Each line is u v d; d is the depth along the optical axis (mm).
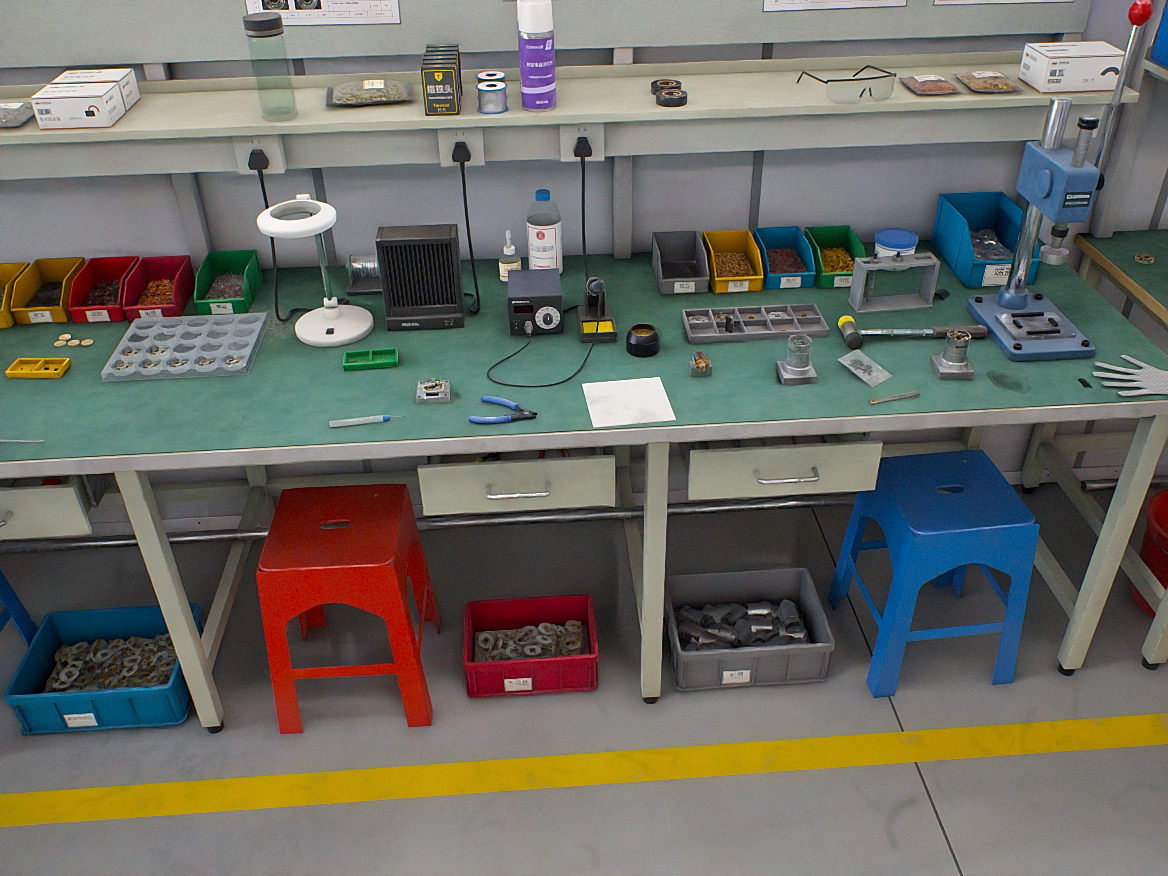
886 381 1922
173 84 2091
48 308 2141
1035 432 2796
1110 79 1998
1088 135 1813
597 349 2038
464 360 2010
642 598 2143
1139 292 2236
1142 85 2245
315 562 2016
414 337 2090
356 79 2111
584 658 2247
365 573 2016
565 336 2085
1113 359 1977
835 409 1844
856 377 1935
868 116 2063
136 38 2034
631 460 2746
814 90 2047
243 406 1881
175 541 2470
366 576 2020
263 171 2003
